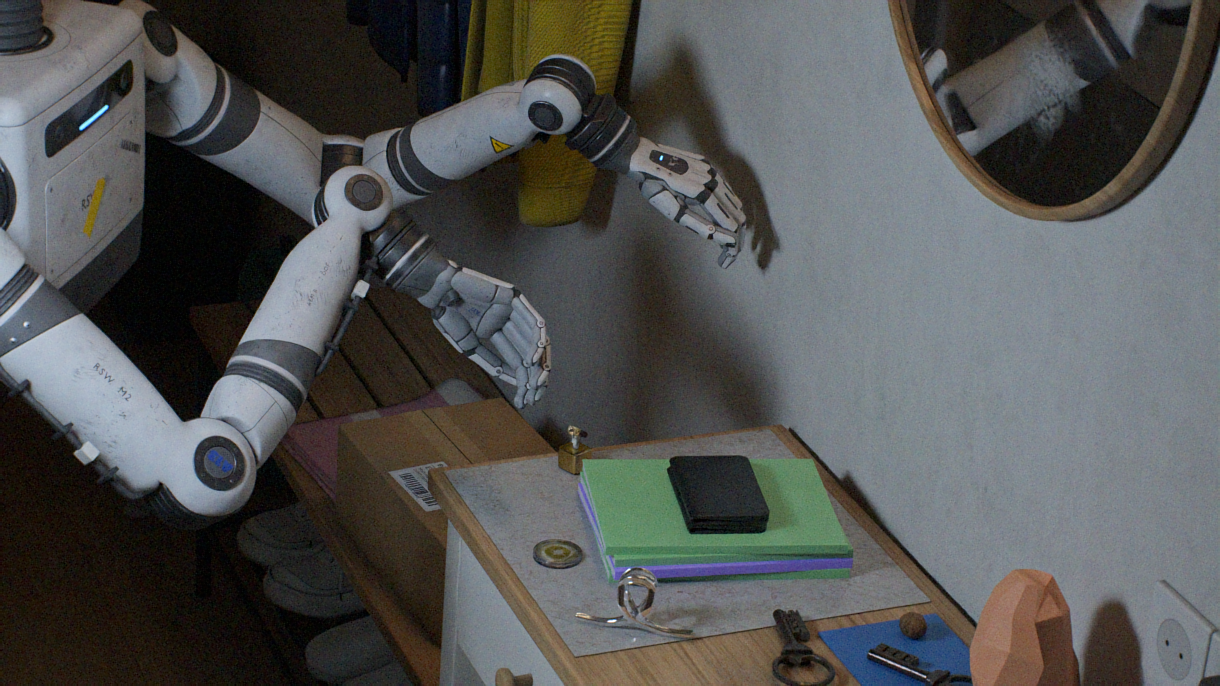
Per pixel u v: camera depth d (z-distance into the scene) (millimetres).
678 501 2745
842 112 2827
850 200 2831
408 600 3286
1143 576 2406
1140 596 2414
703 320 3196
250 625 4090
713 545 2685
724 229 2927
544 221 3308
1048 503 2538
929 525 2751
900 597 2697
